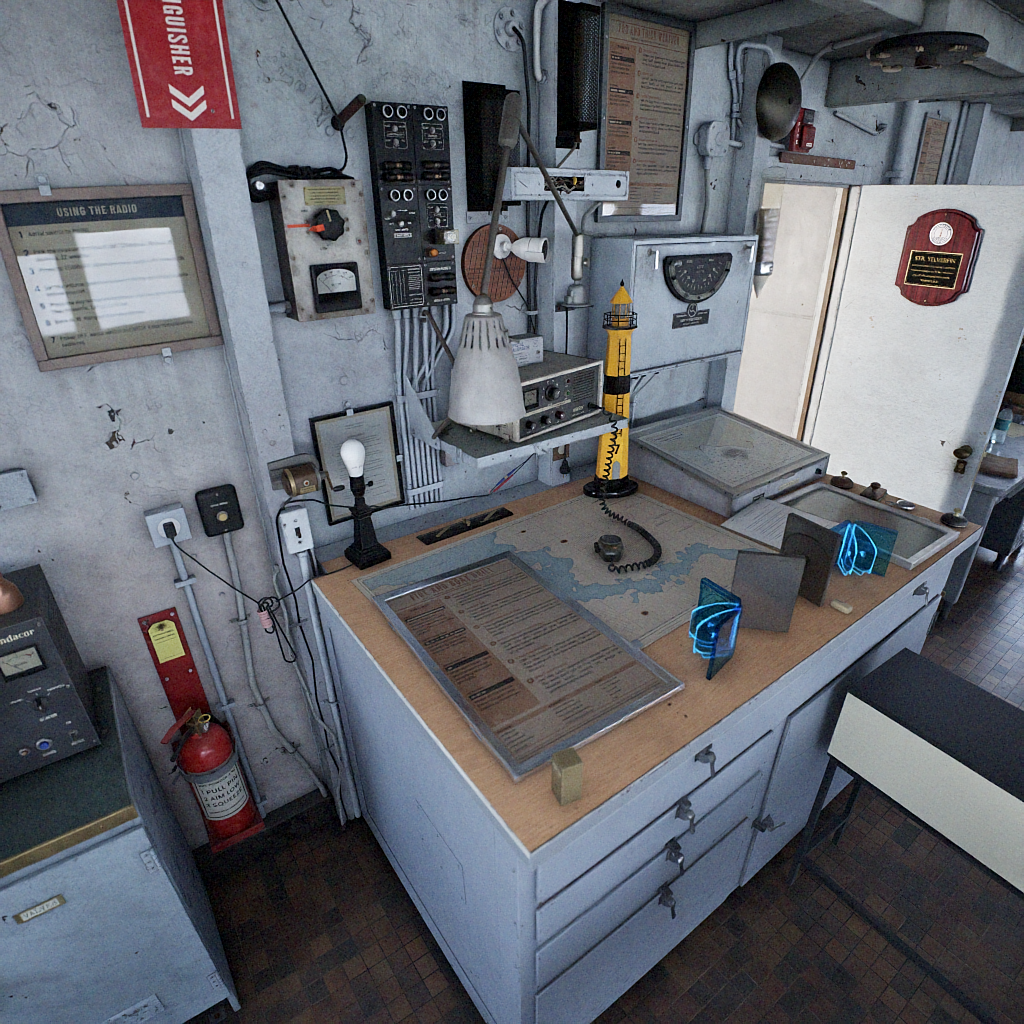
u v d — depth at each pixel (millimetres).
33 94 1011
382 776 1569
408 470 1754
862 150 2497
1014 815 1171
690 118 1897
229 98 1108
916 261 2436
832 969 1580
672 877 1377
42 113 1029
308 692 1739
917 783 1344
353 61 1293
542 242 1571
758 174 2062
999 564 3324
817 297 2881
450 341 1699
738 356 2374
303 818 1957
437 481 1839
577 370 1613
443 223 1510
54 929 1108
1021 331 2224
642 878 1245
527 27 1485
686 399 2408
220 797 1612
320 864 1892
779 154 2188
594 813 939
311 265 1311
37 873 1053
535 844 886
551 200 1618
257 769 1850
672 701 1143
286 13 1186
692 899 1504
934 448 2606
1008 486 2608
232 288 1241
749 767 1370
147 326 1253
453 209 1559
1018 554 3500
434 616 1385
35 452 1220
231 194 1175
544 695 1154
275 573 1576
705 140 1923
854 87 2147
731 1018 1488
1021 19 1583
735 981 1566
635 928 1340
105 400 1262
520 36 1448
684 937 1597
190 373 1342
